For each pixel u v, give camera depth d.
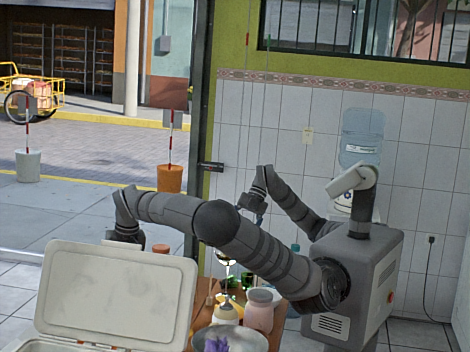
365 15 3.770
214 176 4.112
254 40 3.853
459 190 3.845
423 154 3.832
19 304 3.843
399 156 3.861
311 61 3.822
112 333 1.180
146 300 1.180
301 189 4.027
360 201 1.586
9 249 4.760
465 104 3.714
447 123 3.760
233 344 1.604
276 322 1.848
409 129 3.810
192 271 1.184
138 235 1.510
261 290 1.783
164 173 6.459
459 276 3.895
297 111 3.909
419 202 3.908
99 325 1.185
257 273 1.307
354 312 1.500
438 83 3.717
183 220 1.240
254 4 3.800
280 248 1.302
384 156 3.878
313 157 3.961
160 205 1.294
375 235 1.644
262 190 2.002
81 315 1.193
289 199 2.082
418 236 3.962
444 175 3.839
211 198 4.152
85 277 1.204
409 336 3.832
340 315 1.520
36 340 1.184
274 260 1.286
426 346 3.713
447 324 4.042
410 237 3.973
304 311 1.427
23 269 4.402
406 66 3.727
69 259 1.214
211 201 1.224
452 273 3.980
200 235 1.208
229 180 4.099
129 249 1.210
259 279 2.017
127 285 1.190
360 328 1.501
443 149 3.802
